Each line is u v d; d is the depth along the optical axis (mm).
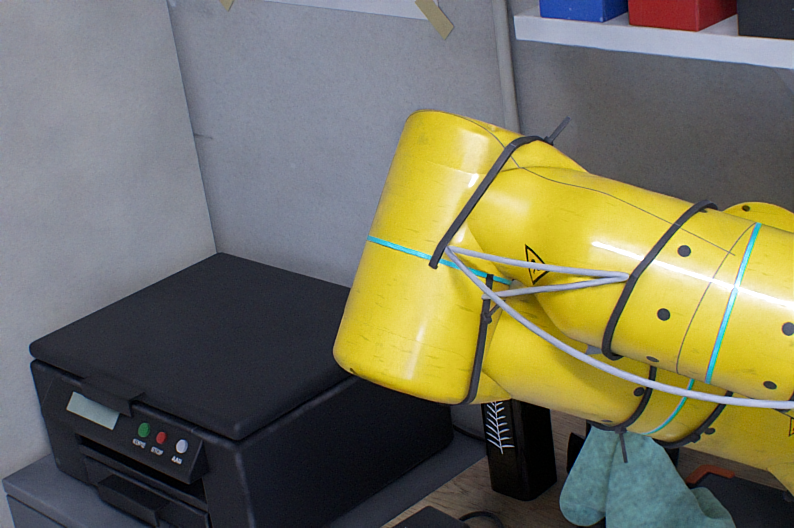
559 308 885
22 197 1987
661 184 1564
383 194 947
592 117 1598
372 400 1770
